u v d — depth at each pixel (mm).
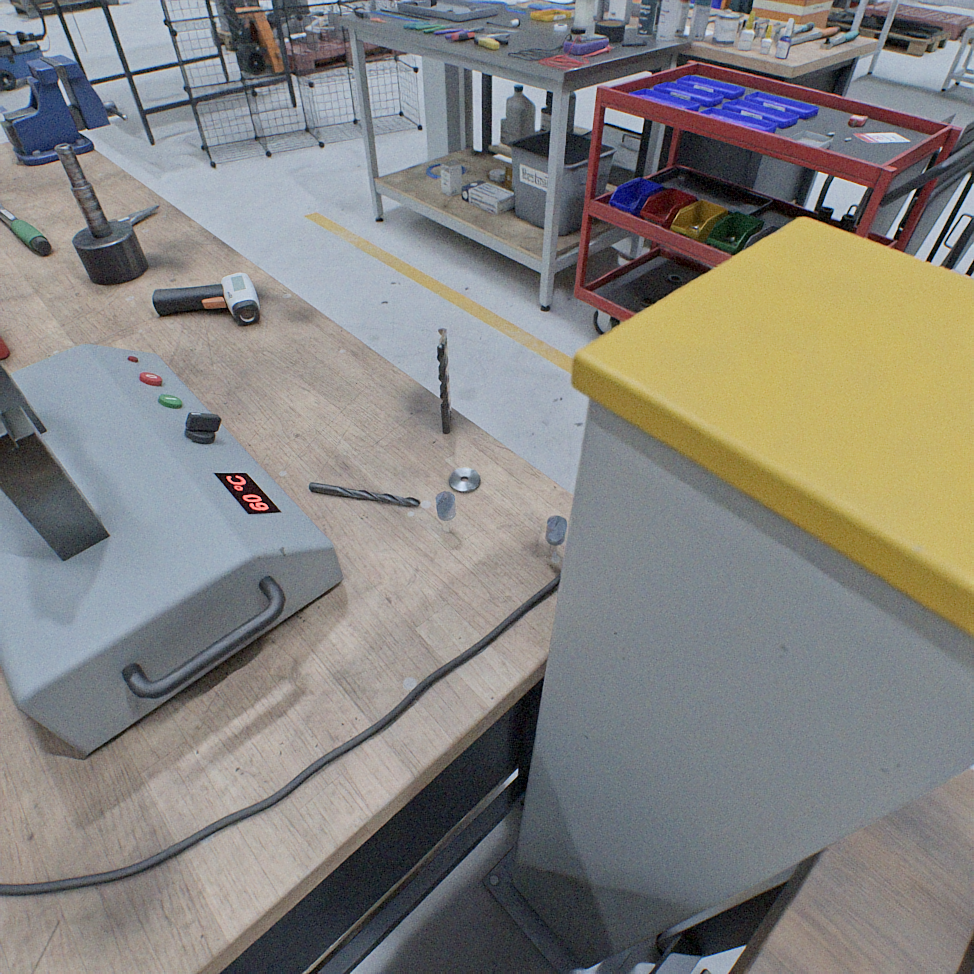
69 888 425
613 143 3239
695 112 1655
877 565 195
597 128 1902
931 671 206
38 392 633
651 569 300
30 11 7538
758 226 1863
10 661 425
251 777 485
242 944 425
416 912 1140
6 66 5046
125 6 7993
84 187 934
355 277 2771
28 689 411
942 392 235
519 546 643
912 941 390
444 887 1169
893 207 2515
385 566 626
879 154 1549
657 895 550
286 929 738
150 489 538
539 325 2497
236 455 623
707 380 240
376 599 599
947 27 6500
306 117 4391
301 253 2935
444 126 3290
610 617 354
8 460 411
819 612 232
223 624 510
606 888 669
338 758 496
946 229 2516
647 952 1094
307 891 457
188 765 491
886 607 207
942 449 213
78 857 443
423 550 640
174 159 3844
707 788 372
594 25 2369
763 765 313
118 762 492
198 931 413
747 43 2159
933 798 452
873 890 411
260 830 459
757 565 244
